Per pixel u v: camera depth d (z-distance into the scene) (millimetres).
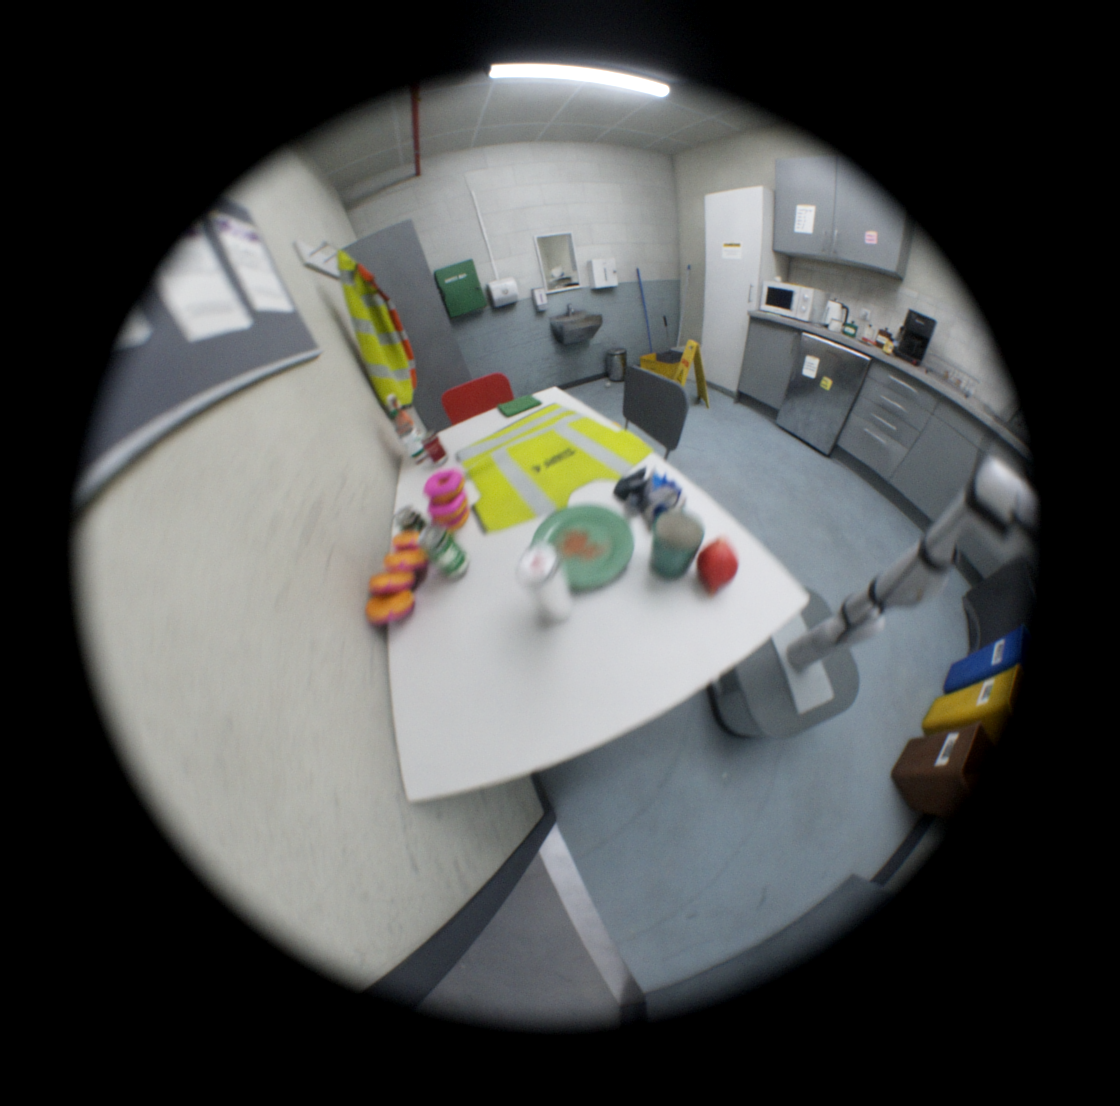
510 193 1158
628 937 341
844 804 409
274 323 285
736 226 980
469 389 1213
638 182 1208
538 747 303
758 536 1205
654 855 538
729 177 810
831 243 588
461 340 2081
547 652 386
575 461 664
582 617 410
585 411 845
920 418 647
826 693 501
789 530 1177
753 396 1844
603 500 560
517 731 321
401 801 267
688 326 2526
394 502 768
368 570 501
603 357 2726
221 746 99
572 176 1116
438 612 468
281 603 253
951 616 548
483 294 1737
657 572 415
